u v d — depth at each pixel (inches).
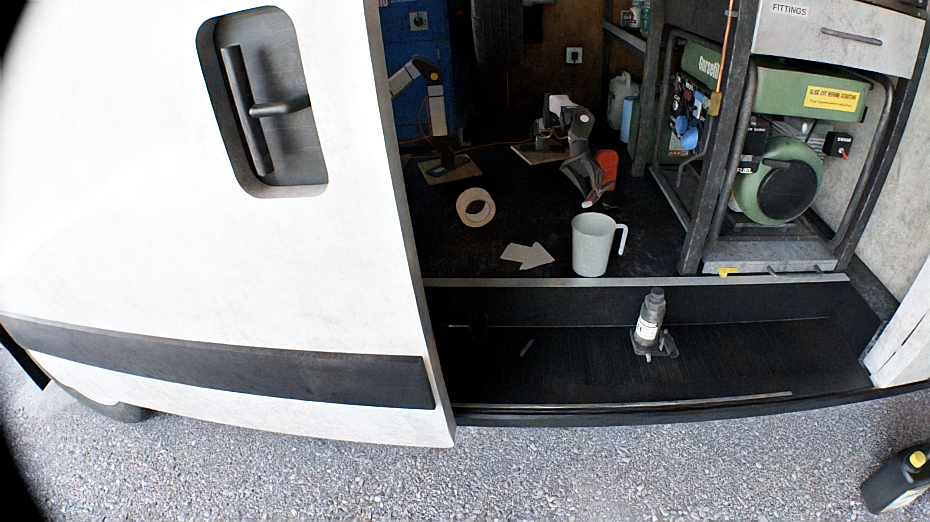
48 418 46.02
